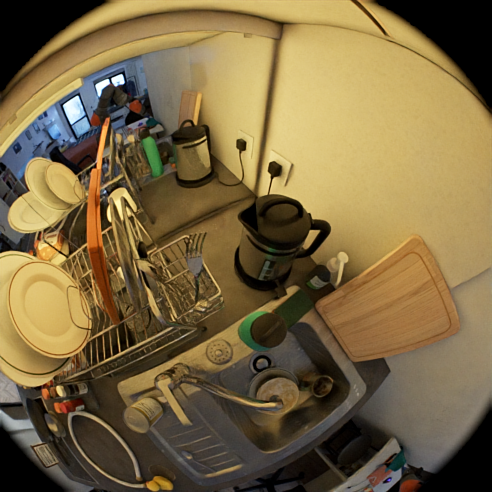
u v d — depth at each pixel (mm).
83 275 246
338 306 378
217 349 379
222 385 472
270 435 345
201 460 237
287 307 427
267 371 496
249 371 510
